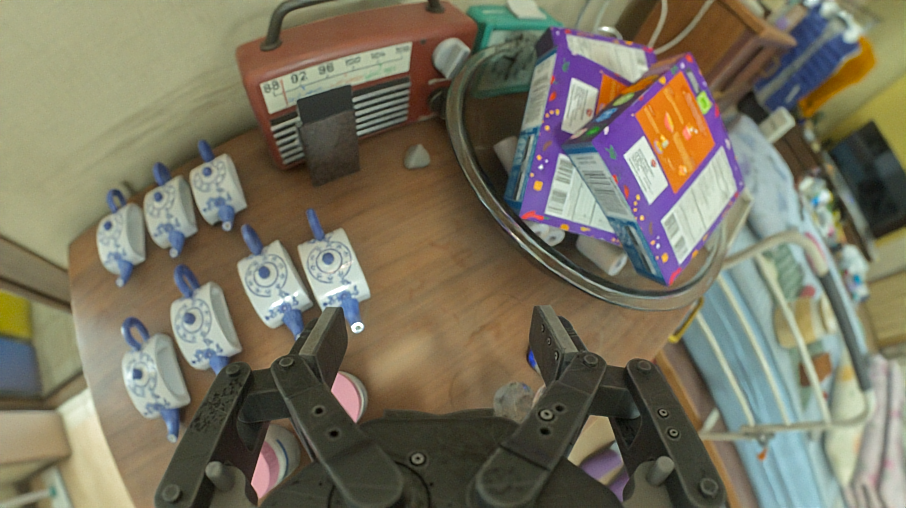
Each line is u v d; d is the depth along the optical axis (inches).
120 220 8.27
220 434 2.63
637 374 3.59
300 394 3.10
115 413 7.11
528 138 8.56
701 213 7.94
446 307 10.80
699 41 14.83
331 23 8.48
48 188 6.63
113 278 8.72
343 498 2.25
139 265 9.17
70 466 21.50
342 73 8.87
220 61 8.92
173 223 9.04
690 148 7.32
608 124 6.77
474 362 10.29
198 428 2.63
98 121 6.87
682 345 32.89
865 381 10.35
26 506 15.47
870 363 24.25
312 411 2.89
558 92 7.74
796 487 19.80
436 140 13.31
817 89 45.76
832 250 48.85
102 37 4.96
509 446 2.47
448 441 2.89
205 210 9.50
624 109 6.77
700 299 16.04
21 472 15.97
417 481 2.46
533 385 10.31
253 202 10.92
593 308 11.73
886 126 42.50
